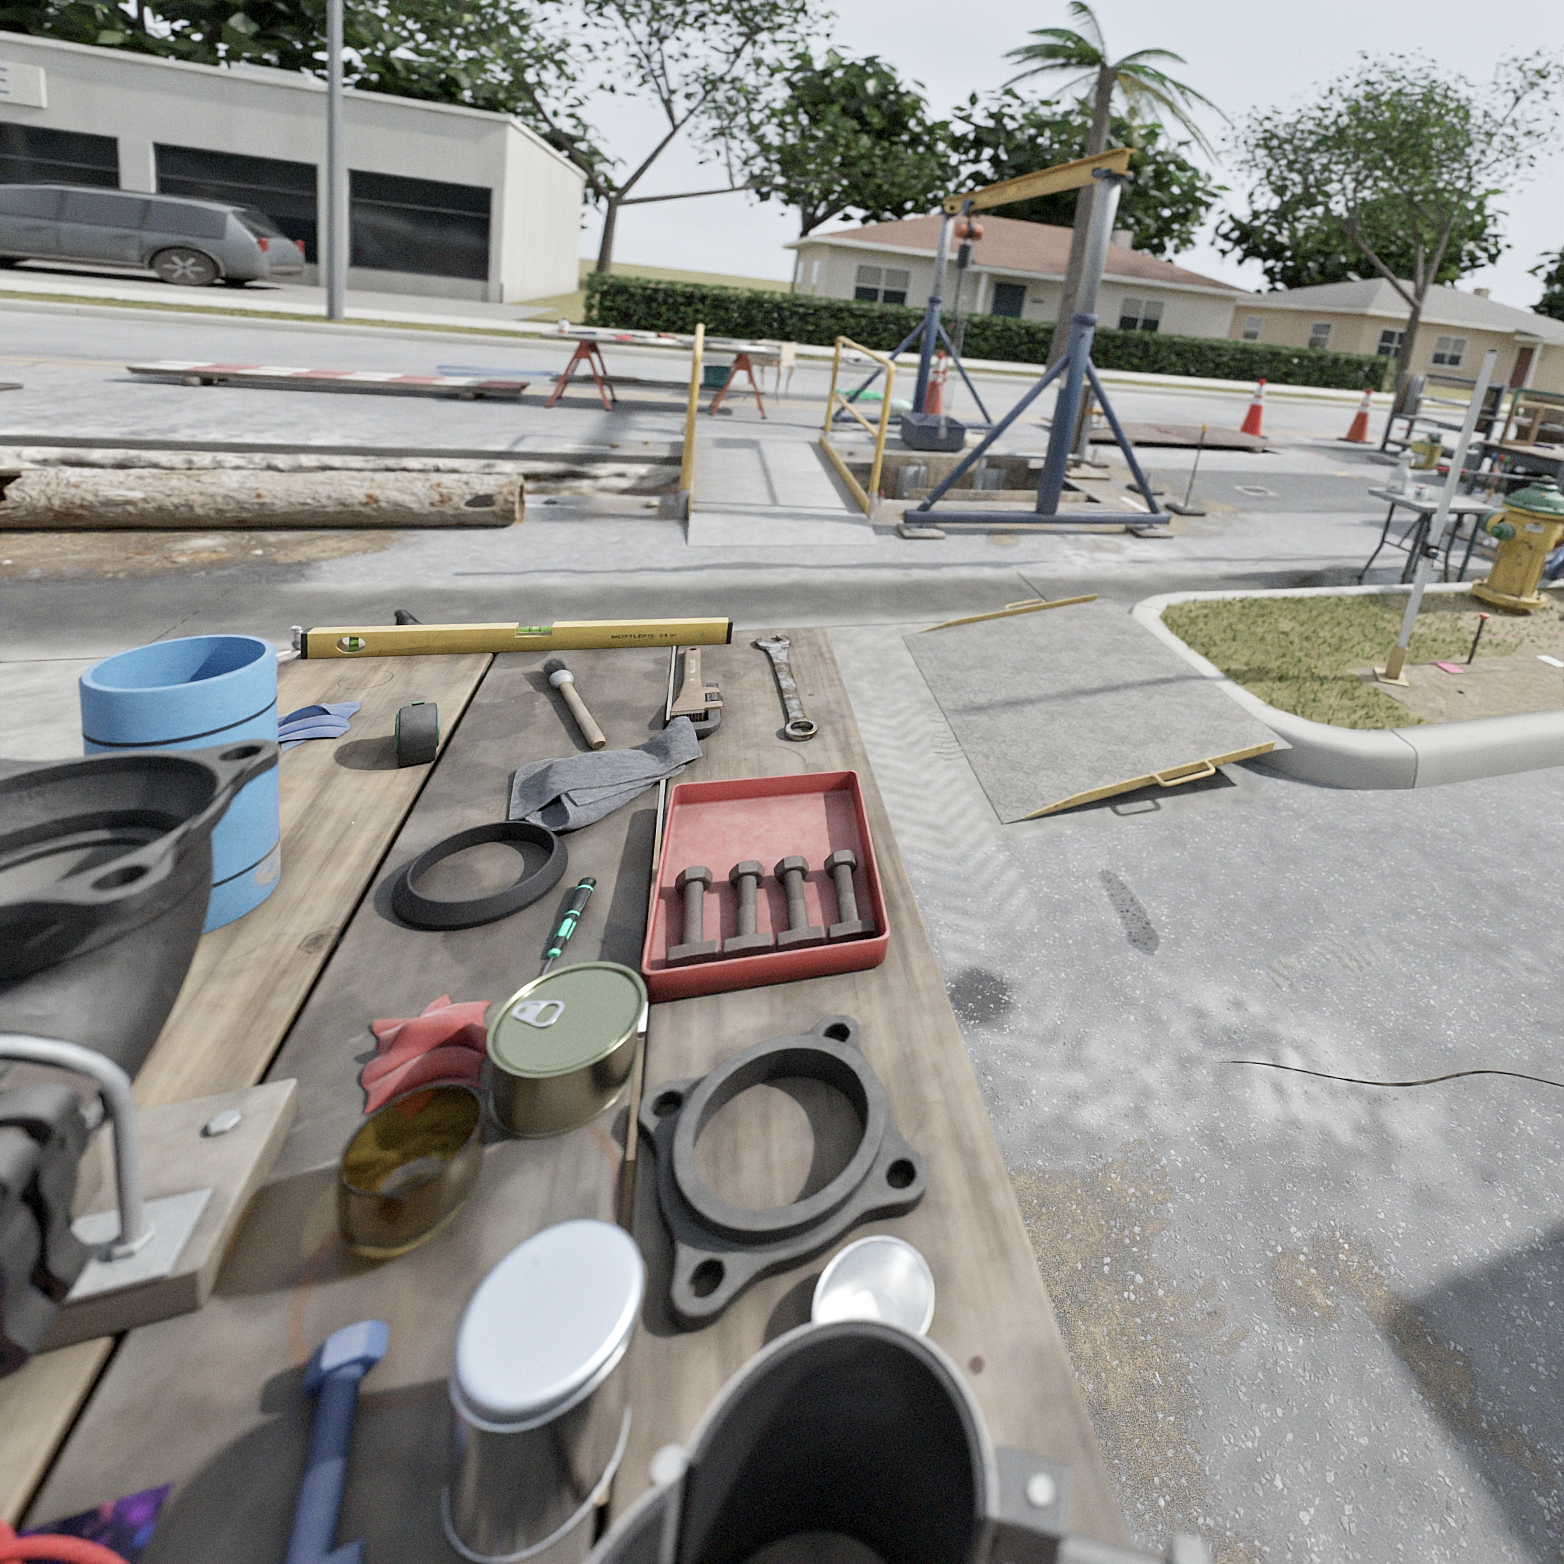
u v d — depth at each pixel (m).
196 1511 0.425
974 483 6.346
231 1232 0.530
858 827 1.010
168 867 0.485
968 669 2.854
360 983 0.734
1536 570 3.858
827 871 0.915
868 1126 0.627
